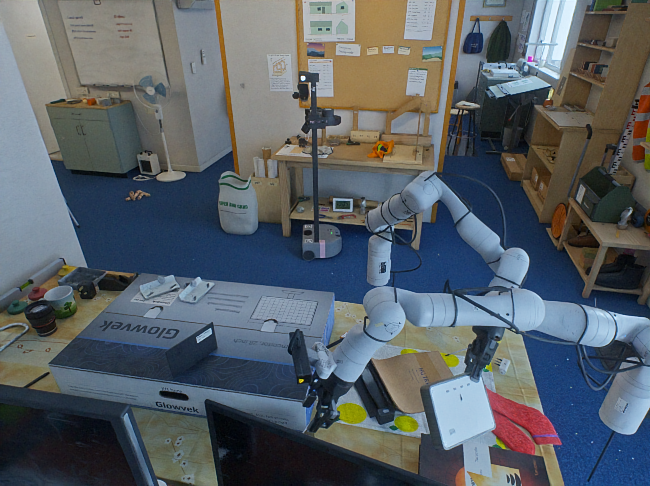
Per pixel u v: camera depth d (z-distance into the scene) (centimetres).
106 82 481.0
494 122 639.0
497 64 696.6
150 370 113.0
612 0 357.1
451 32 309.4
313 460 58.6
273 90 359.2
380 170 316.9
